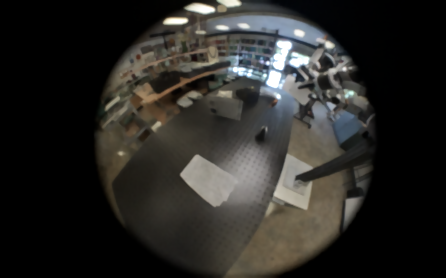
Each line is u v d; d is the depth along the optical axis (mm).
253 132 465
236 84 863
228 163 359
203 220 224
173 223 198
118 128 1424
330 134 1709
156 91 609
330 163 326
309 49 3157
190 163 330
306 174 504
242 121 510
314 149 1384
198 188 286
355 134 992
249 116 541
